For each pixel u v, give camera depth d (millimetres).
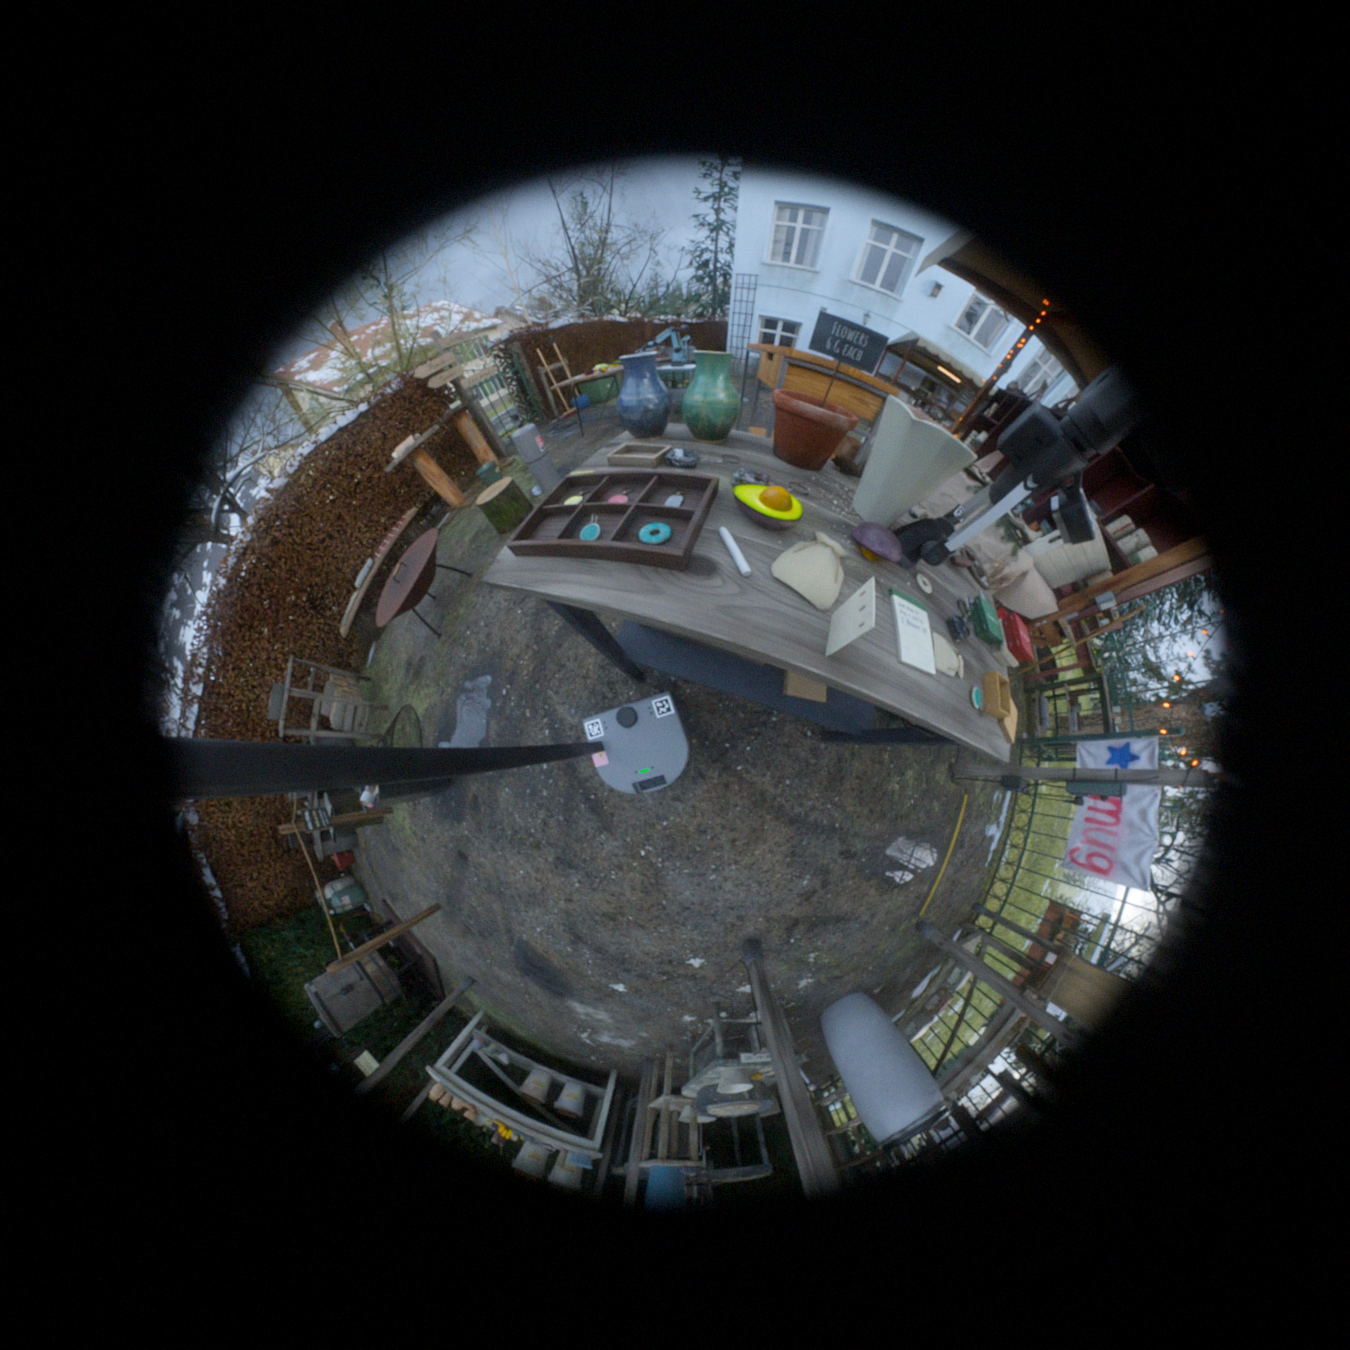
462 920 607
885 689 201
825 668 205
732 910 757
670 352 1683
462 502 1358
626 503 224
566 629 1030
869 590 146
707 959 673
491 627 1044
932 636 215
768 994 355
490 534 1233
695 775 903
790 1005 515
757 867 811
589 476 242
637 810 870
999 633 186
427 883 641
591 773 899
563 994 522
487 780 870
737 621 214
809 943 675
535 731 931
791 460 273
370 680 971
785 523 208
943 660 199
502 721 937
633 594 220
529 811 850
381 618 598
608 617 1040
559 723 940
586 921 722
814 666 205
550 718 944
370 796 360
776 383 375
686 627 214
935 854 743
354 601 676
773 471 276
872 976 518
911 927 610
